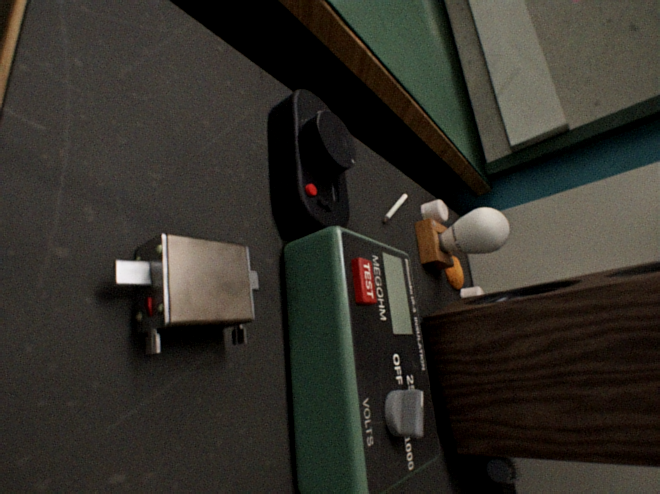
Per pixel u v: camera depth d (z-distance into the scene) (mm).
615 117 606
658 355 273
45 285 147
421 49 571
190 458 175
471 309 357
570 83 669
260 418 213
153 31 223
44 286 146
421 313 429
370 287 233
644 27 608
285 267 256
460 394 367
